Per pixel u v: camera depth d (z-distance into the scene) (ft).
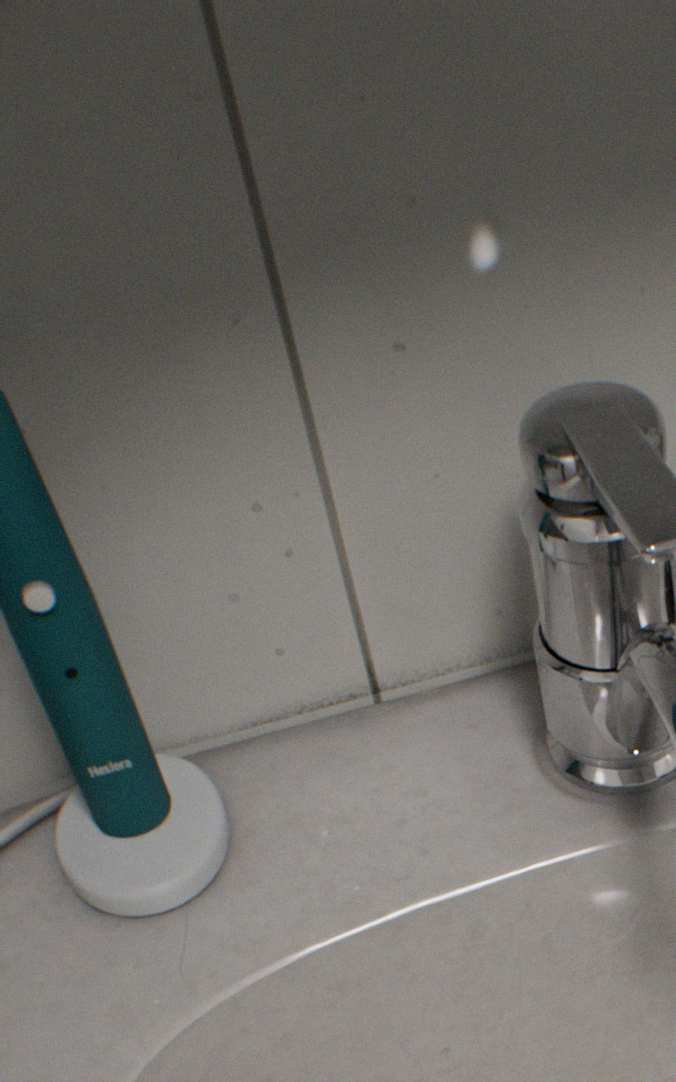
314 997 1.959
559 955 2.084
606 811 2.018
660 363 1.977
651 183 1.821
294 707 2.149
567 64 1.706
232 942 1.920
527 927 2.035
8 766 2.070
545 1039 2.163
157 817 1.965
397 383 1.886
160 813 1.966
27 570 1.688
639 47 1.717
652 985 2.170
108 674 1.815
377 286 1.802
